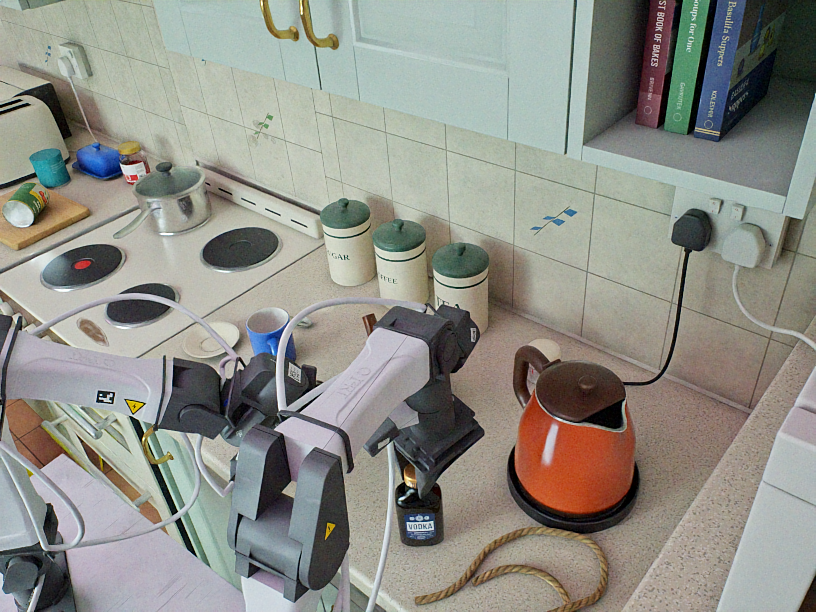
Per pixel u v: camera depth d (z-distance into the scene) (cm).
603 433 90.3
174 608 97.2
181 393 81.6
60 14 207.7
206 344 137.7
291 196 172.7
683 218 98.1
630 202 109.5
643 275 114.7
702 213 97.5
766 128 74.3
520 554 96.6
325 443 60.3
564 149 76.2
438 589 93.4
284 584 60.2
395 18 83.3
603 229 115.5
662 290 113.7
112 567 103.1
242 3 101.4
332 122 148.4
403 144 137.3
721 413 114.2
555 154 114.5
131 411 81.8
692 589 60.0
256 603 62.8
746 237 93.3
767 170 67.0
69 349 79.8
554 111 74.6
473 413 89.1
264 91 159.1
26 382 76.3
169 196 169.2
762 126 74.8
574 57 70.0
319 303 77.9
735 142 72.3
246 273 159.2
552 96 73.9
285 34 94.5
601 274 120.4
